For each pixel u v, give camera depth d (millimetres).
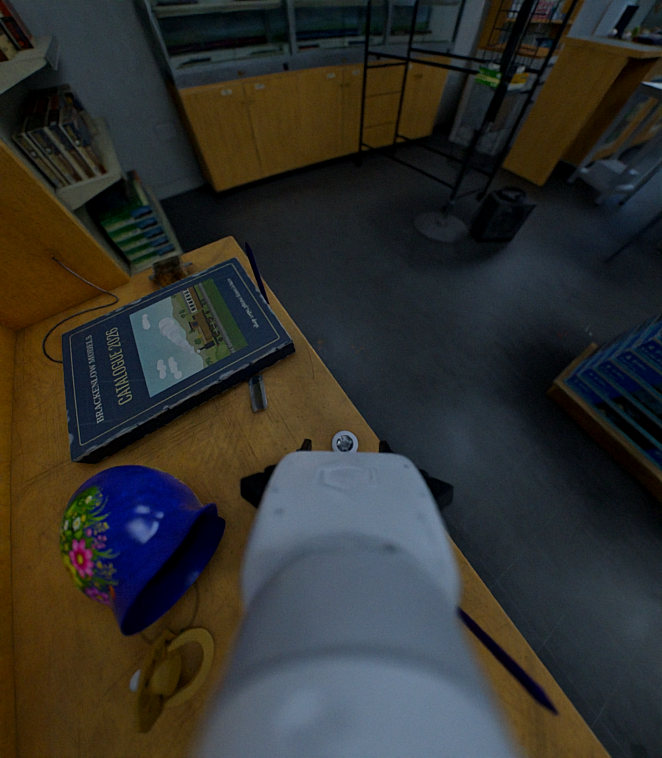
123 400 275
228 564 226
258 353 306
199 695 179
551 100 1828
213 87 1429
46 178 915
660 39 1577
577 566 803
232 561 227
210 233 1757
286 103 1704
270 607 58
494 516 891
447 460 996
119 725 169
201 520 231
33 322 370
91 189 977
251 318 334
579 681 658
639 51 1372
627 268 1620
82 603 206
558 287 1504
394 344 1274
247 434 289
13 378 322
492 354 1248
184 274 397
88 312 384
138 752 162
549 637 711
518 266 1596
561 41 1614
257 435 289
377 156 2442
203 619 204
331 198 1991
